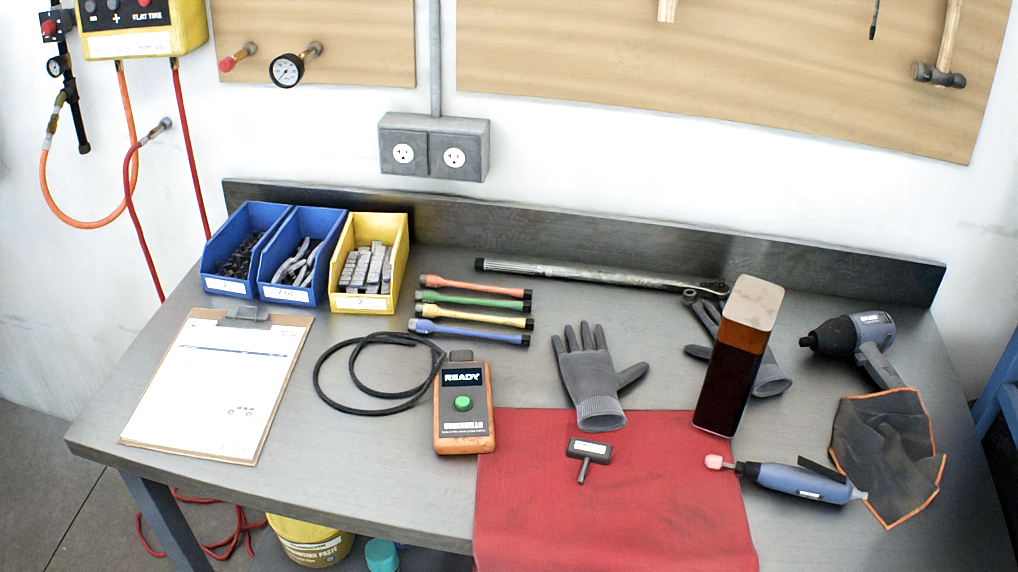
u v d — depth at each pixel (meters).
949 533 0.808
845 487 0.844
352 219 1.272
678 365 1.084
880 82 1.005
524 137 1.201
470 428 0.930
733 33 1.014
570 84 1.117
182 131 1.301
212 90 1.235
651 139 1.163
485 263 1.254
